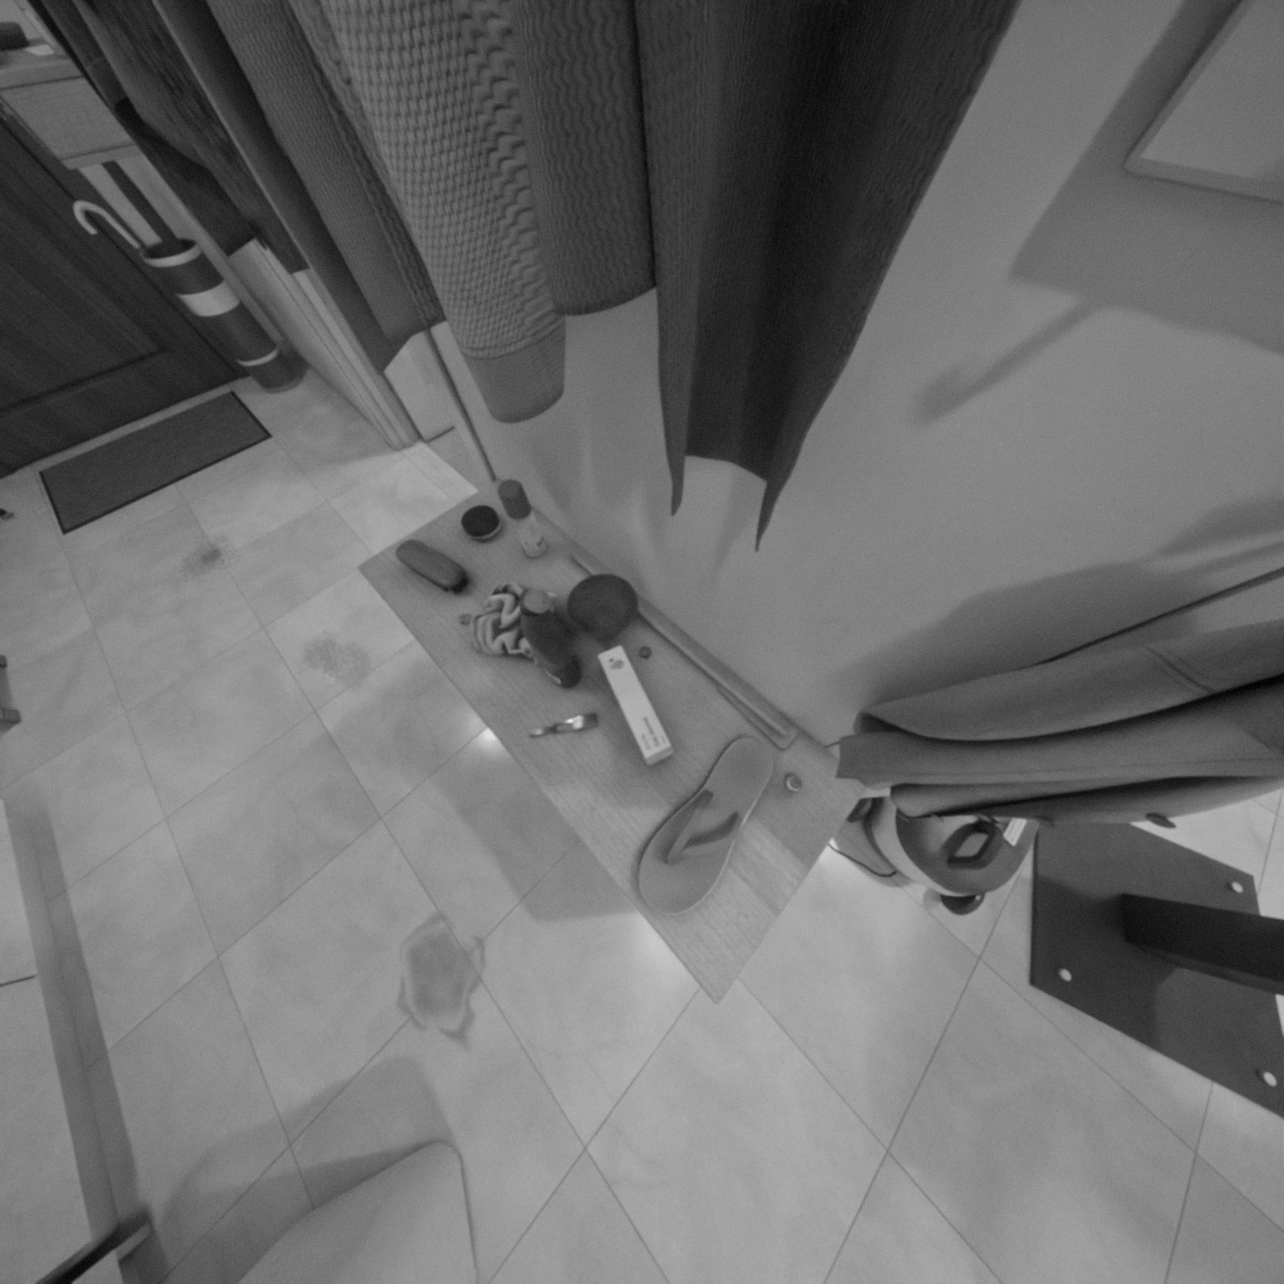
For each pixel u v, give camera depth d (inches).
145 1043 29.64
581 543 28.51
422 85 6.35
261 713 41.55
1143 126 4.62
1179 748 6.02
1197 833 34.93
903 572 10.89
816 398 6.94
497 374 10.62
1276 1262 24.13
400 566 27.95
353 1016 30.16
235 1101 28.12
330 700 42.14
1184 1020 28.91
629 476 17.82
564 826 36.04
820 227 6.83
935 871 27.98
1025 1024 29.31
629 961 31.42
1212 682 5.43
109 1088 28.54
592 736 22.10
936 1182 25.83
